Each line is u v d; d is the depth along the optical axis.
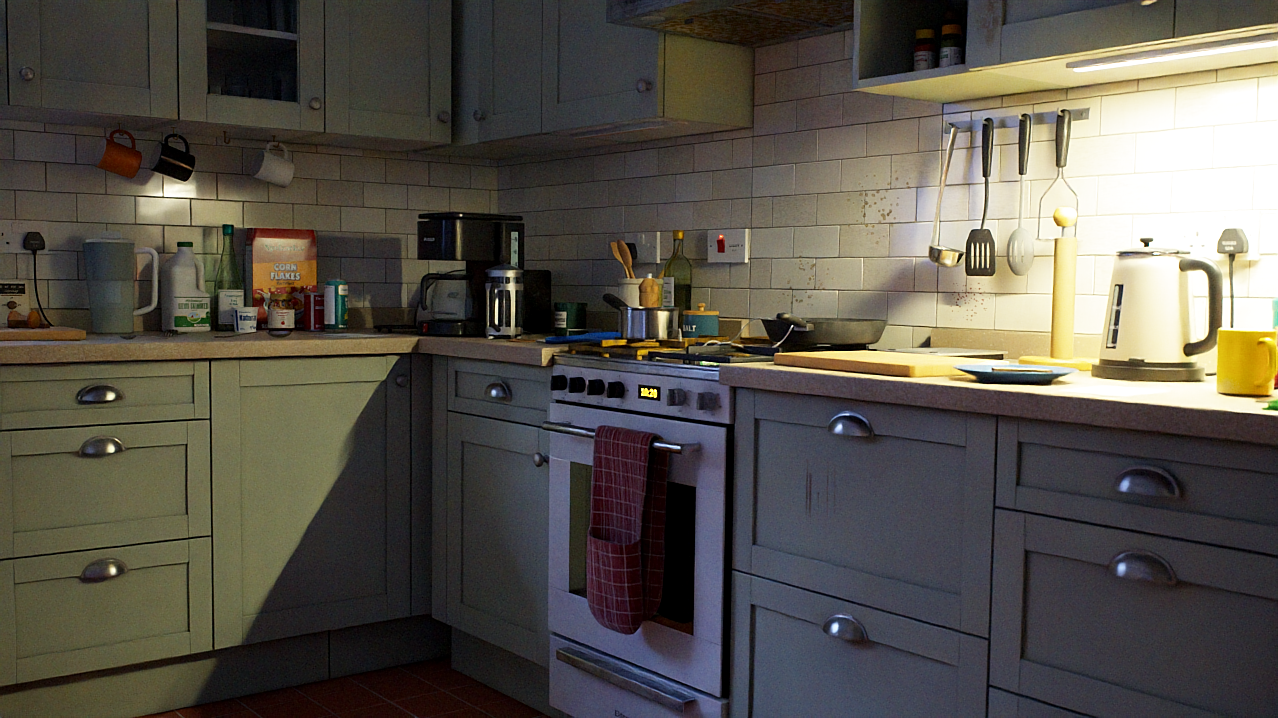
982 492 1.996
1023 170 2.573
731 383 2.388
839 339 2.687
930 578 2.093
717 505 2.461
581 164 3.828
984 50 2.308
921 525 2.104
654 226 3.564
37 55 3.032
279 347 3.107
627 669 2.714
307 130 3.460
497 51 3.613
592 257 3.800
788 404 2.327
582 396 2.815
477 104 3.697
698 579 2.513
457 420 3.275
